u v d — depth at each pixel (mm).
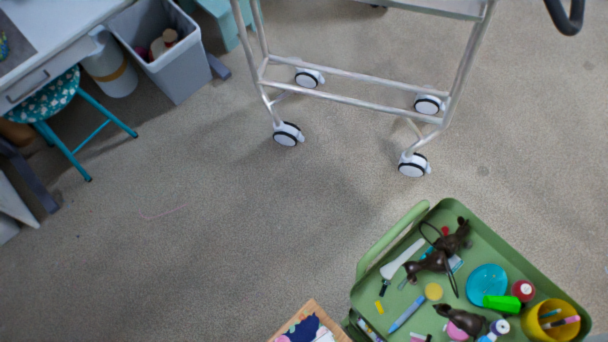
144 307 1809
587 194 1864
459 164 1951
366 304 1073
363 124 2055
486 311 1049
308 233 1880
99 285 1855
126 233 1933
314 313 991
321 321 1014
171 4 1958
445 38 2204
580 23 1048
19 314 1832
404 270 1097
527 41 2166
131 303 1819
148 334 1769
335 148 2019
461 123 2025
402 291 1079
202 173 2016
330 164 1991
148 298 1822
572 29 1030
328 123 2069
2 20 1455
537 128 1991
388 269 1094
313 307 1027
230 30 2158
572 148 1945
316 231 1881
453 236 1075
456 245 1064
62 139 2130
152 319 1790
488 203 1878
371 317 1061
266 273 1829
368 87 2128
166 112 2149
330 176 1970
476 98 2068
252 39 2279
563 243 1796
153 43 2039
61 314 1821
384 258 1084
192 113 2137
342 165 1986
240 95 2158
